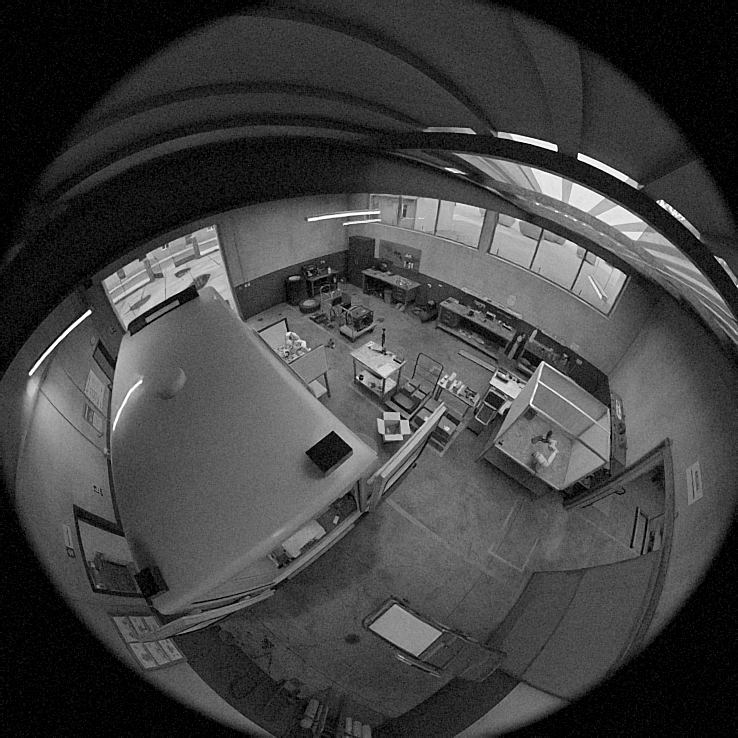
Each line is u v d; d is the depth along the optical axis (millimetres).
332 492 1034
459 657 798
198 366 1556
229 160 325
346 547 2574
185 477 915
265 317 6595
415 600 1973
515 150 334
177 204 303
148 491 767
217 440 1130
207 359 1622
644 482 2508
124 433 980
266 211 4912
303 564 2031
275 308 6997
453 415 3962
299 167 481
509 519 2804
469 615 1682
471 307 5755
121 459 834
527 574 2012
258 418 1281
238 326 1997
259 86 129
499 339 5813
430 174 877
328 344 5606
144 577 365
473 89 155
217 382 1454
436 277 6229
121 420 1047
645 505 2039
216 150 267
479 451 3784
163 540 598
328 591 2038
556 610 921
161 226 304
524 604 1482
